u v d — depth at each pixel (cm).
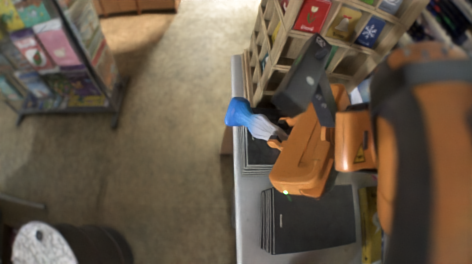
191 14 235.3
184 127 170.6
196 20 230.6
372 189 53.4
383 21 29.8
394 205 5.5
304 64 20.6
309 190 24.4
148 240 130.3
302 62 20.5
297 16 31.0
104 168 146.8
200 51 208.2
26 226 58.9
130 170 149.7
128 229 131.1
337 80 50.3
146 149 158.6
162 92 182.0
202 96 185.1
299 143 29.0
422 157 5.4
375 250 45.4
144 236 131.1
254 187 54.3
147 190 145.6
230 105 40.2
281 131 36.0
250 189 54.0
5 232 89.2
